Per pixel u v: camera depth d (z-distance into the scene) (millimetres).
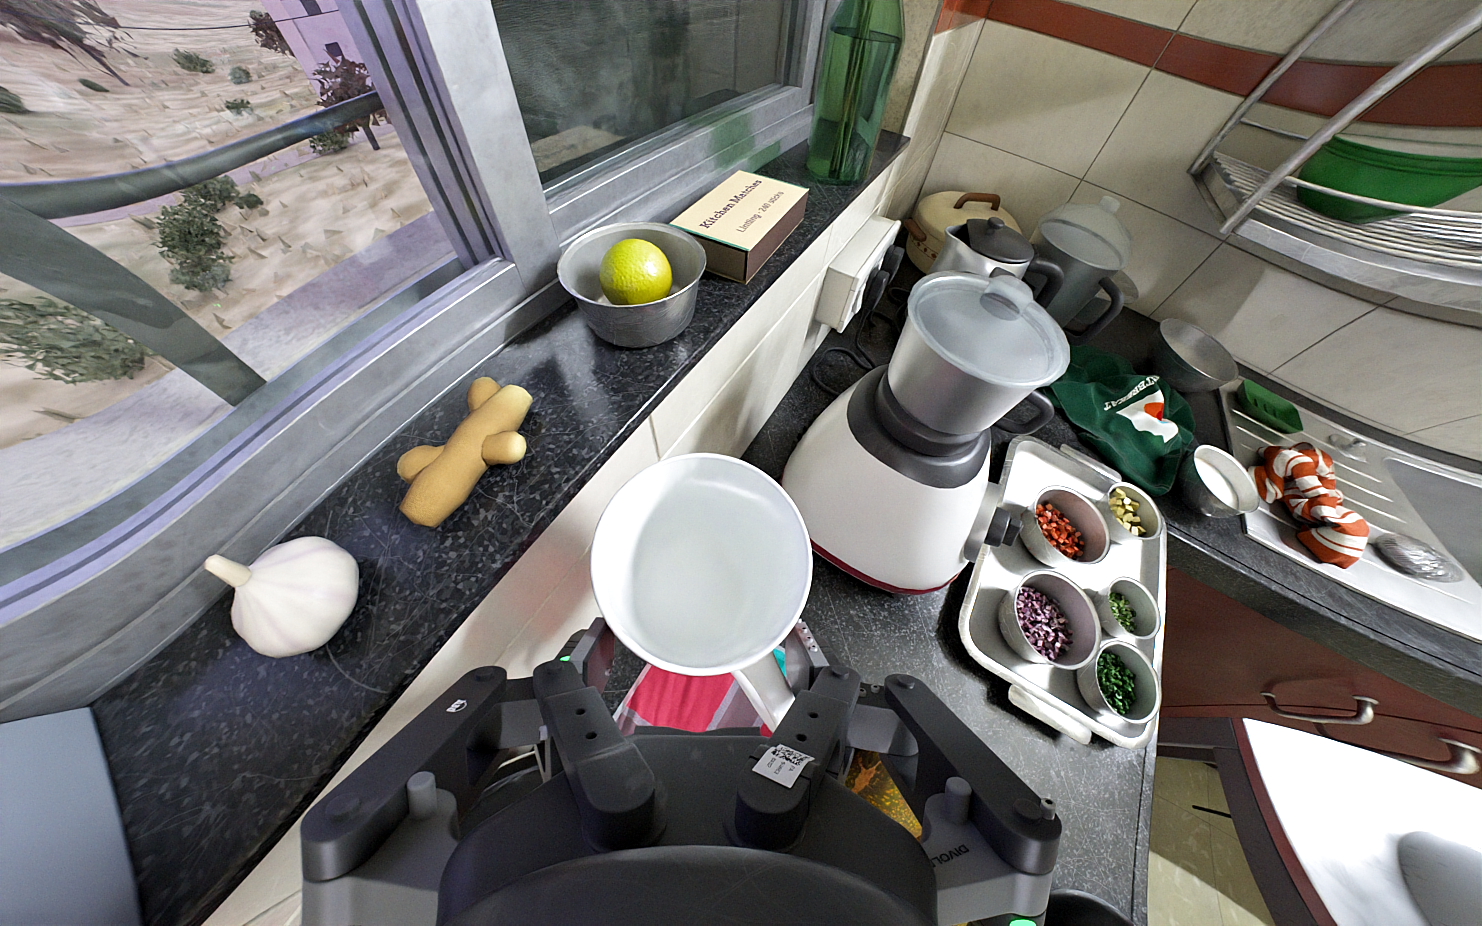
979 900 56
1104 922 232
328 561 134
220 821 102
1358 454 593
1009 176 767
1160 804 911
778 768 68
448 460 164
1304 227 399
